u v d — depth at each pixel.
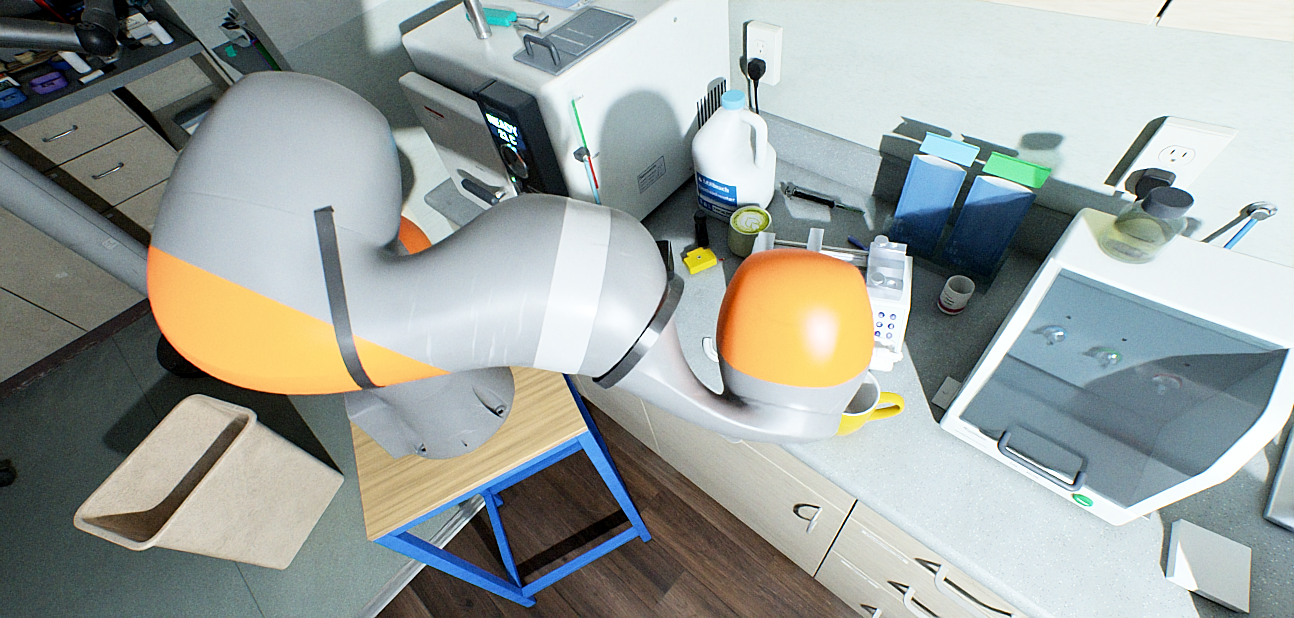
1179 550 0.693
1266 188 0.746
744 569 1.576
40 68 2.240
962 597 0.863
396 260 0.356
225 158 0.313
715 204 1.145
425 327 0.343
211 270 0.309
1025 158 0.916
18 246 2.166
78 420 2.277
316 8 1.030
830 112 1.115
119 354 2.479
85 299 2.384
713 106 1.169
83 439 2.213
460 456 0.972
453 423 0.927
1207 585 0.669
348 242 0.343
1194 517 0.726
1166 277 0.650
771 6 1.040
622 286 0.364
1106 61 0.760
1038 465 0.739
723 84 1.158
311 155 0.329
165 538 1.389
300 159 0.325
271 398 2.202
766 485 1.158
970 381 0.720
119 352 2.487
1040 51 0.801
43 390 2.408
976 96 0.901
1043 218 0.946
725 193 1.100
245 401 2.212
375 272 0.343
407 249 0.671
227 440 1.741
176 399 2.271
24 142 2.049
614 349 0.376
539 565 1.663
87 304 2.397
